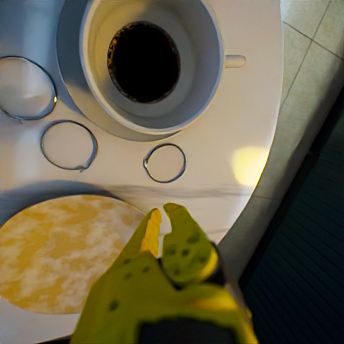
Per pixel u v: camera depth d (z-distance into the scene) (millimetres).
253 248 1588
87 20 106
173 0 132
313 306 1129
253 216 1430
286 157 1294
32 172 195
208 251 73
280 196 1432
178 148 233
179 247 79
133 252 114
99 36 143
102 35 145
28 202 205
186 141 232
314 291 1136
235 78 219
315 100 1178
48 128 181
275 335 1309
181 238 83
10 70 159
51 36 159
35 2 148
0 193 194
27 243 212
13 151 183
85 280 262
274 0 199
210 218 295
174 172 244
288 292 1270
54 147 192
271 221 1505
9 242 201
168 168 239
